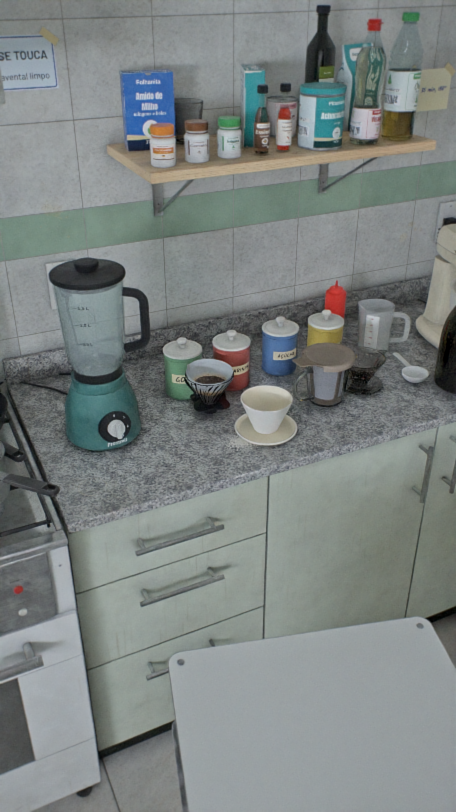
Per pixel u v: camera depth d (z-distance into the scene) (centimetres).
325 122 162.3
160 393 184.3
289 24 177.0
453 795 96.4
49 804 184.7
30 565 138.7
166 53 167.9
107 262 151.9
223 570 171.7
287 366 190.8
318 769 99.4
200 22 168.0
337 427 170.8
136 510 147.1
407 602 212.2
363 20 184.6
